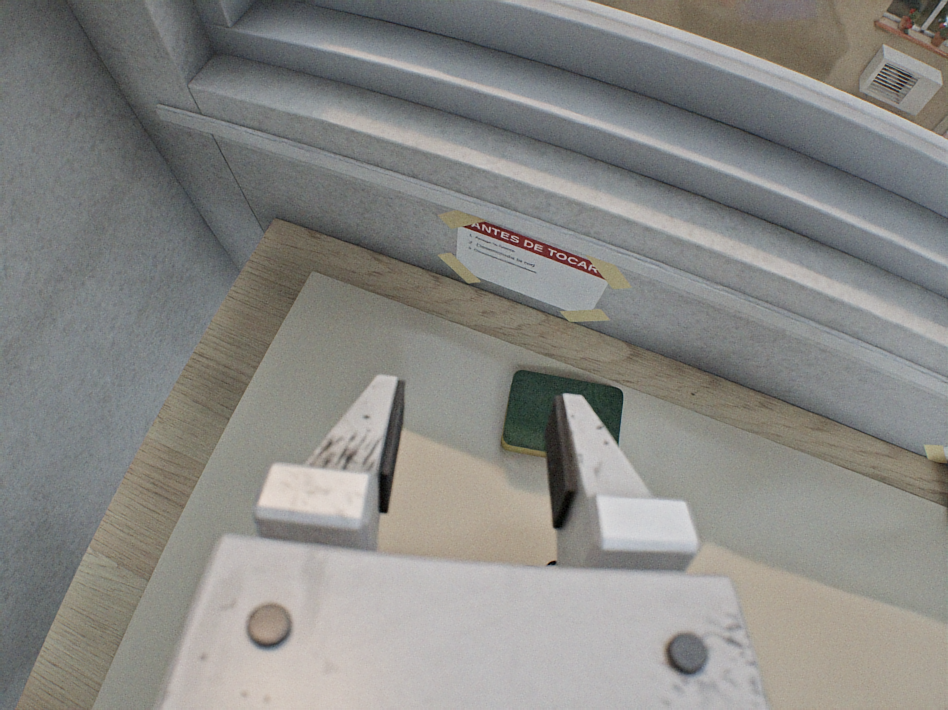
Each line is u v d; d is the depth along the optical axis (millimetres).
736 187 356
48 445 507
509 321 525
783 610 432
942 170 316
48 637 404
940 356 354
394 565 82
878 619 428
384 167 419
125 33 371
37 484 505
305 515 89
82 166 440
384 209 473
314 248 548
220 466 465
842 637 423
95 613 414
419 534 451
